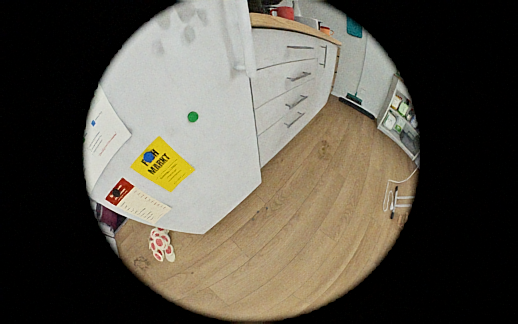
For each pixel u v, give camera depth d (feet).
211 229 2.242
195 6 0.267
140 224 2.222
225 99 0.897
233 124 1.117
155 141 0.655
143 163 0.644
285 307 0.912
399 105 2.171
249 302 1.107
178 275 1.454
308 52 1.441
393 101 2.194
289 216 2.260
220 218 2.171
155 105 0.542
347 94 4.514
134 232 2.014
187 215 1.341
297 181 2.729
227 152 1.278
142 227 2.170
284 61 1.248
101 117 0.272
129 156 0.536
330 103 4.765
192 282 1.388
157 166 0.749
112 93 0.279
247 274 1.582
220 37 0.542
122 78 0.287
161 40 0.323
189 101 0.699
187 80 0.604
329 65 2.330
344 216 1.983
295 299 1.027
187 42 0.439
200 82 0.674
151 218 0.880
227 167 1.426
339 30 2.457
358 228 1.695
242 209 2.483
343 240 1.655
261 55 0.990
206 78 0.685
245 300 1.148
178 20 0.290
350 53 3.015
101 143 0.321
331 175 2.669
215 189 1.494
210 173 1.259
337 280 1.066
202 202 1.437
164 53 0.393
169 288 1.114
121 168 0.506
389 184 2.004
